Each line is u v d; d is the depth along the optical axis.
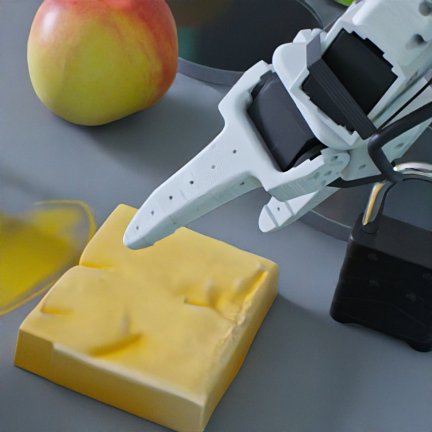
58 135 0.676
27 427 0.521
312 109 0.432
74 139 0.675
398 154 0.491
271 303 0.594
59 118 0.688
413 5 0.396
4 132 0.672
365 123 0.416
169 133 0.690
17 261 0.596
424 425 0.549
